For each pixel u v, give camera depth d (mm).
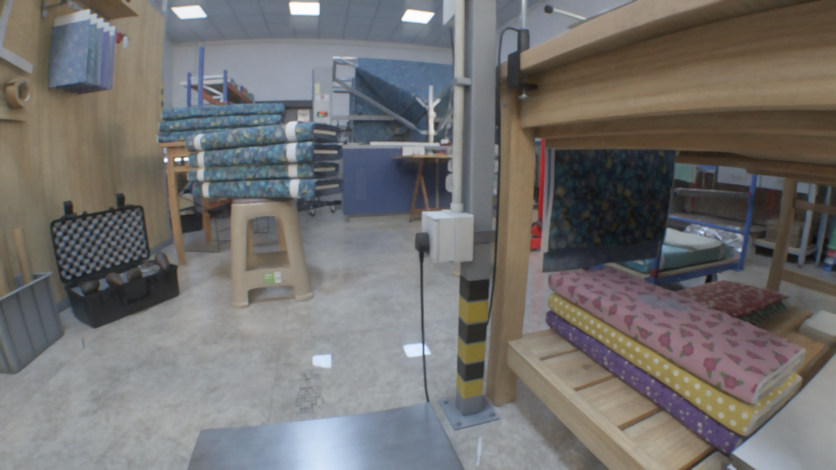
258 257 1691
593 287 742
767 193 2632
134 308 1208
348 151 3288
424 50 8739
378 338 1188
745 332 489
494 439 722
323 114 4643
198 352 995
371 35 7836
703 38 299
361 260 2152
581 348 735
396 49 8497
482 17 600
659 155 987
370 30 7493
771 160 628
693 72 322
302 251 1496
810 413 352
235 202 1341
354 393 878
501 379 824
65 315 1089
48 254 1050
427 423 665
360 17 6683
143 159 2007
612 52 433
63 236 1063
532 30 6127
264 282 1409
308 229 3137
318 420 653
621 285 758
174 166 1814
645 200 997
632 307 628
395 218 3662
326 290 1627
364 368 1000
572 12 4992
